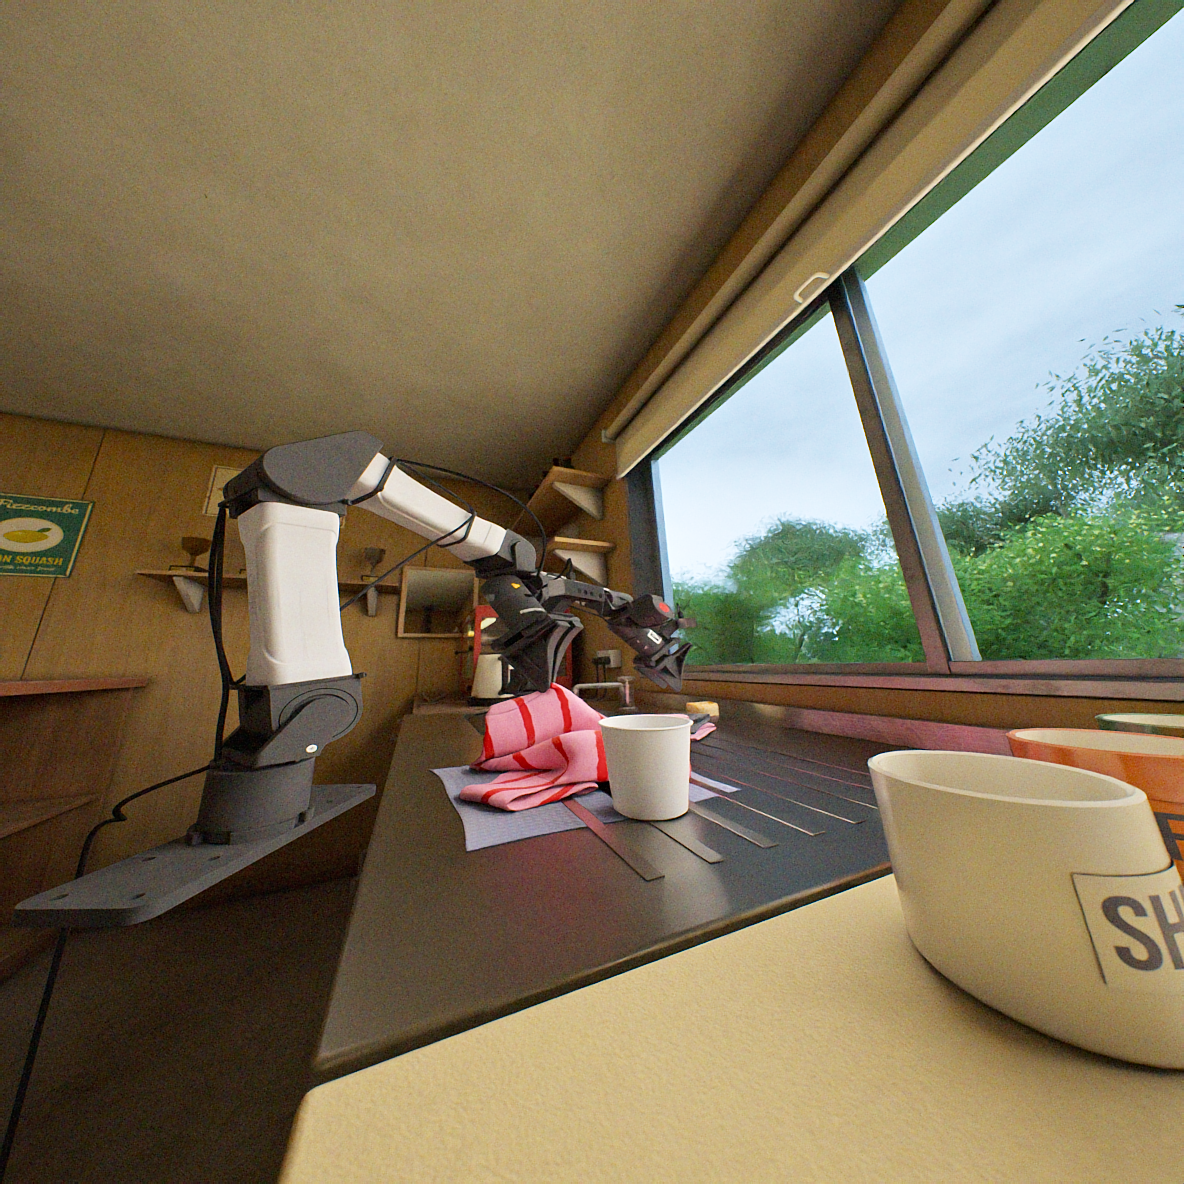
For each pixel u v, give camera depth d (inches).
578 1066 4.69
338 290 41.13
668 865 9.26
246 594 64.22
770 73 26.66
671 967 6.17
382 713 67.11
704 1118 4.13
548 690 18.78
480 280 40.46
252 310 43.16
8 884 46.27
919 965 6.09
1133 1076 4.43
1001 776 7.47
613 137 29.70
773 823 11.47
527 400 59.01
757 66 26.33
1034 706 16.75
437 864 9.59
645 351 50.26
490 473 81.12
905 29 23.57
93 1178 24.65
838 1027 5.10
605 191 33.09
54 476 59.00
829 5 23.94
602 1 23.58
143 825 53.05
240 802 10.52
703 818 11.96
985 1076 4.47
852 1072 4.55
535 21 24.25
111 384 53.60
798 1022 5.19
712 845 10.20
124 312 43.01
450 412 61.33
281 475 12.11
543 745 17.26
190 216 34.13
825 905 7.62
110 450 62.39
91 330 45.14
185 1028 34.90
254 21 23.98
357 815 62.14
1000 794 7.44
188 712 57.76
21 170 30.75
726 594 300.95
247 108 27.68
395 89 26.95
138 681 54.78
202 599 61.87
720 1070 4.61
